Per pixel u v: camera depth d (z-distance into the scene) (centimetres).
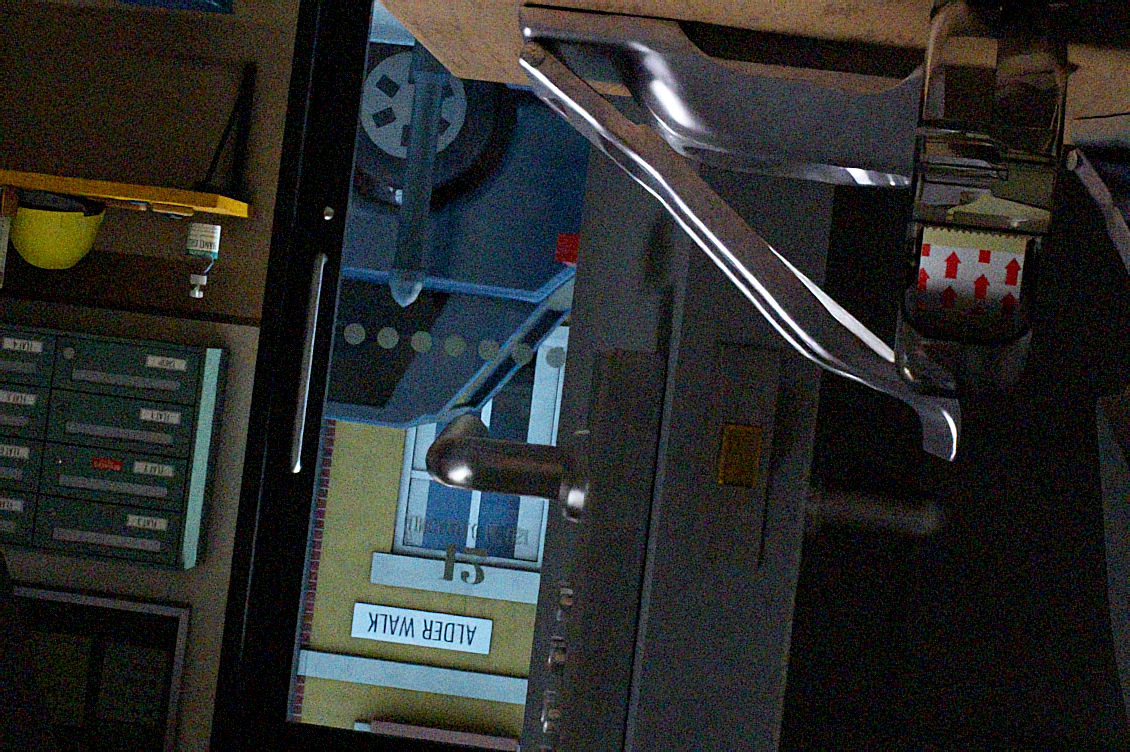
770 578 84.8
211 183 629.0
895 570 175.6
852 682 175.5
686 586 84.8
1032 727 174.2
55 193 610.7
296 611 635.7
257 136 628.7
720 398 85.0
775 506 84.9
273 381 625.8
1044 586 174.7
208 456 613.7
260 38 630.0
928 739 174.8
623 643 87.9
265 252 626.8
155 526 597.8
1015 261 49.7
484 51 71.7
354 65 642.3
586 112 59.9
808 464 88.7
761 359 85.1
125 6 633.6
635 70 60.4
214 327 626.9
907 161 60.1
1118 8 50.2
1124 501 9.4
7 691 9.9
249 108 626.6
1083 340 175.4
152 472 598.6
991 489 175.4
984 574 175.1
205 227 607.5
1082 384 175.2
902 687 175.1
